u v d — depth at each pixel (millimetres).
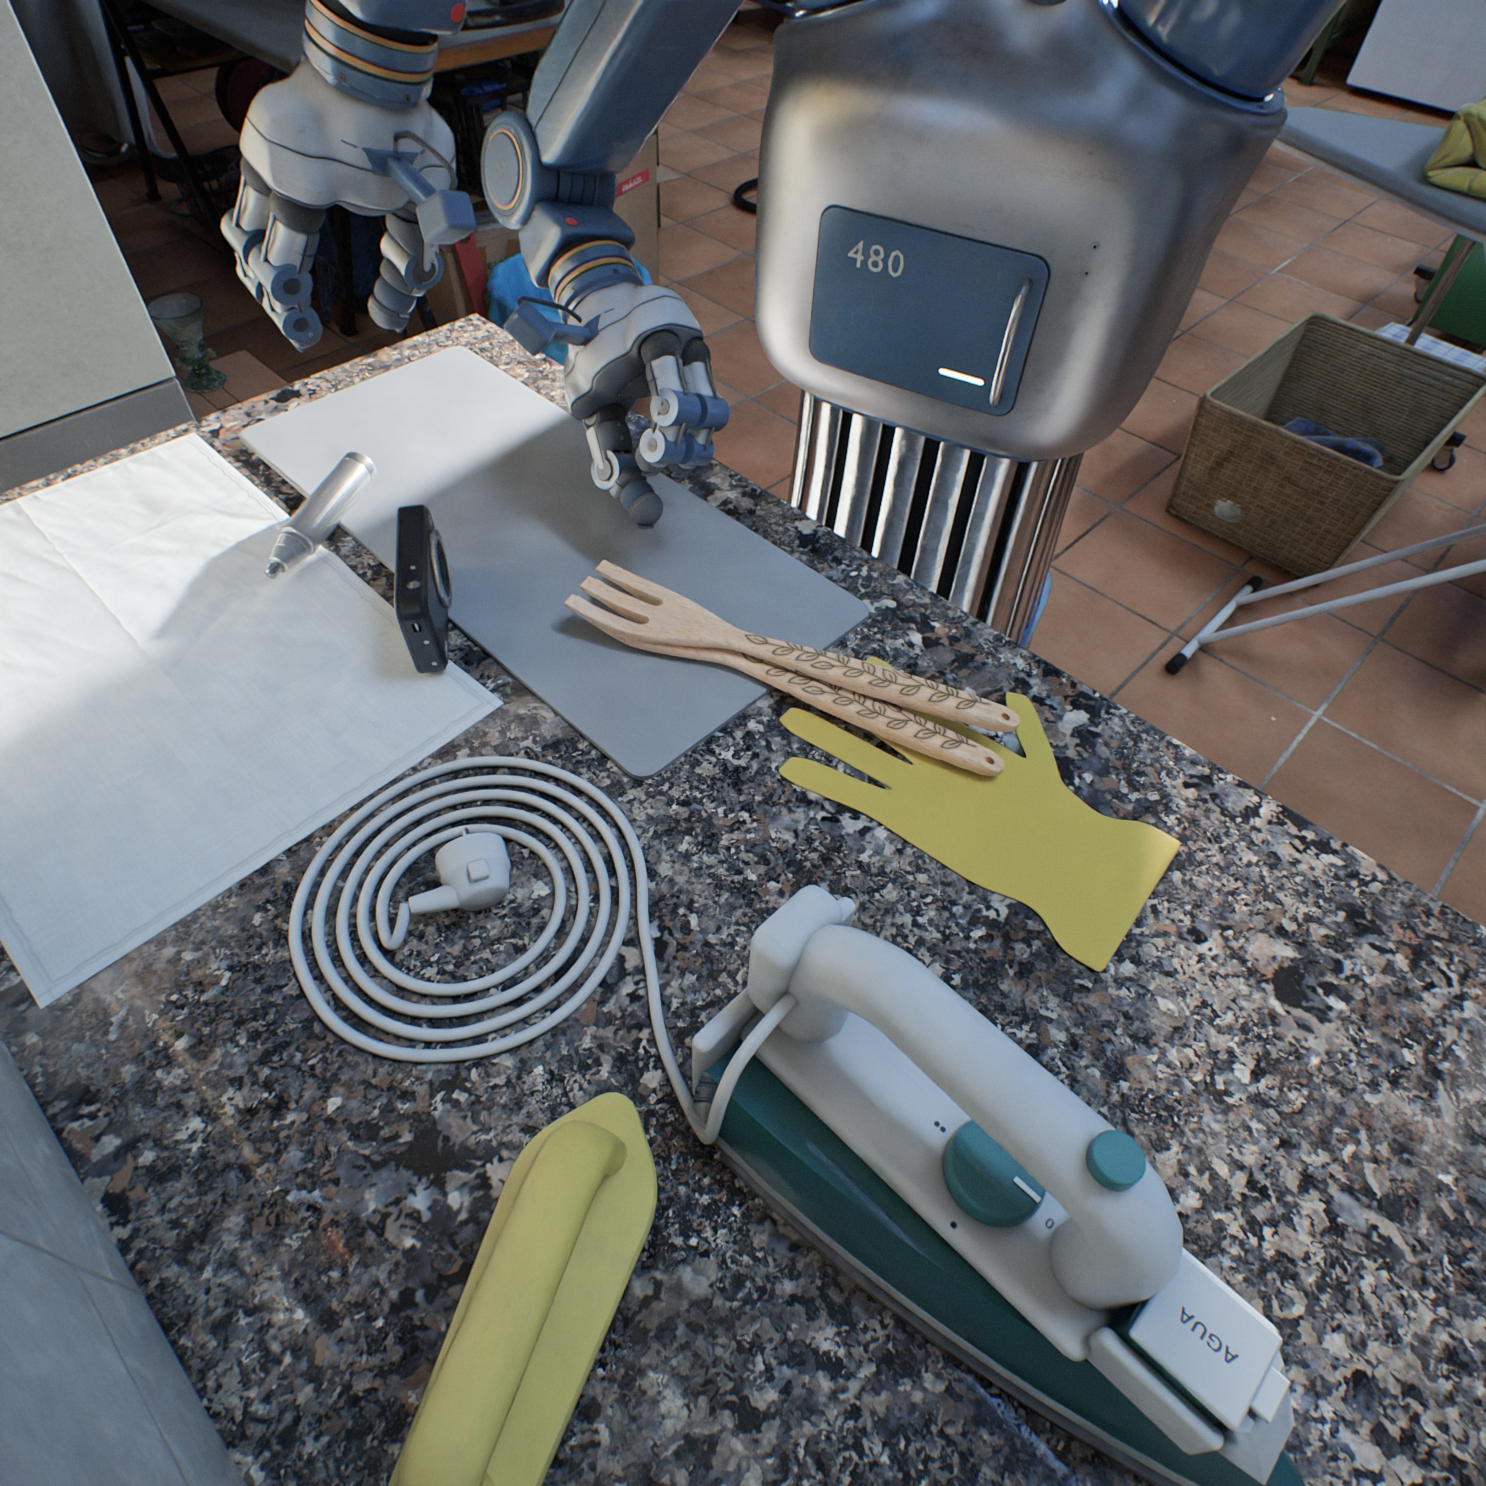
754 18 4821
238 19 1940
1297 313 2928
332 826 544
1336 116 1425
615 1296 367
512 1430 338
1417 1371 391
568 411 830
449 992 477
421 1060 455
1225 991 498
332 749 579
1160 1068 470
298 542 671
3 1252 302
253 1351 381
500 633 644
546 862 528
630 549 706
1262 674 1903
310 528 677
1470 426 2540
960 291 725
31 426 1042
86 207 969
